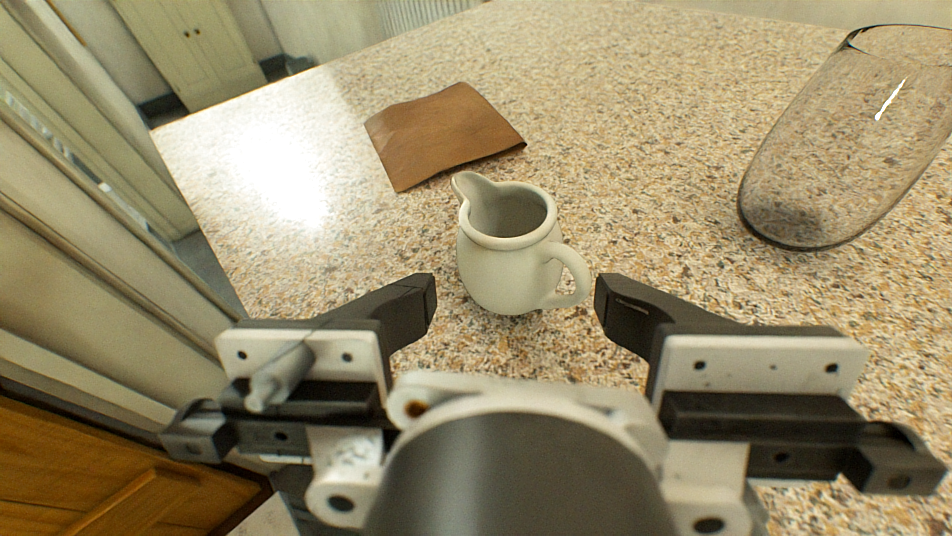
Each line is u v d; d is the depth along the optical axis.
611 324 0.141
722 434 0.082
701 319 0.112
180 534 0.776
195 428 0.089
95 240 0.551
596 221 0.290
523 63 0.514
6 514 0.515
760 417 0.079
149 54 2.208
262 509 0.448
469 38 0.607
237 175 0.395
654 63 0.470
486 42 0.586
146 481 0.622
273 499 0.454
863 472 0.076
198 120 0.504
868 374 0.193
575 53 0.518
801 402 0.082
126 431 0.726
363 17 1.673
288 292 0.275
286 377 0.081
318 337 0.091
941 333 0.203
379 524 0.051
